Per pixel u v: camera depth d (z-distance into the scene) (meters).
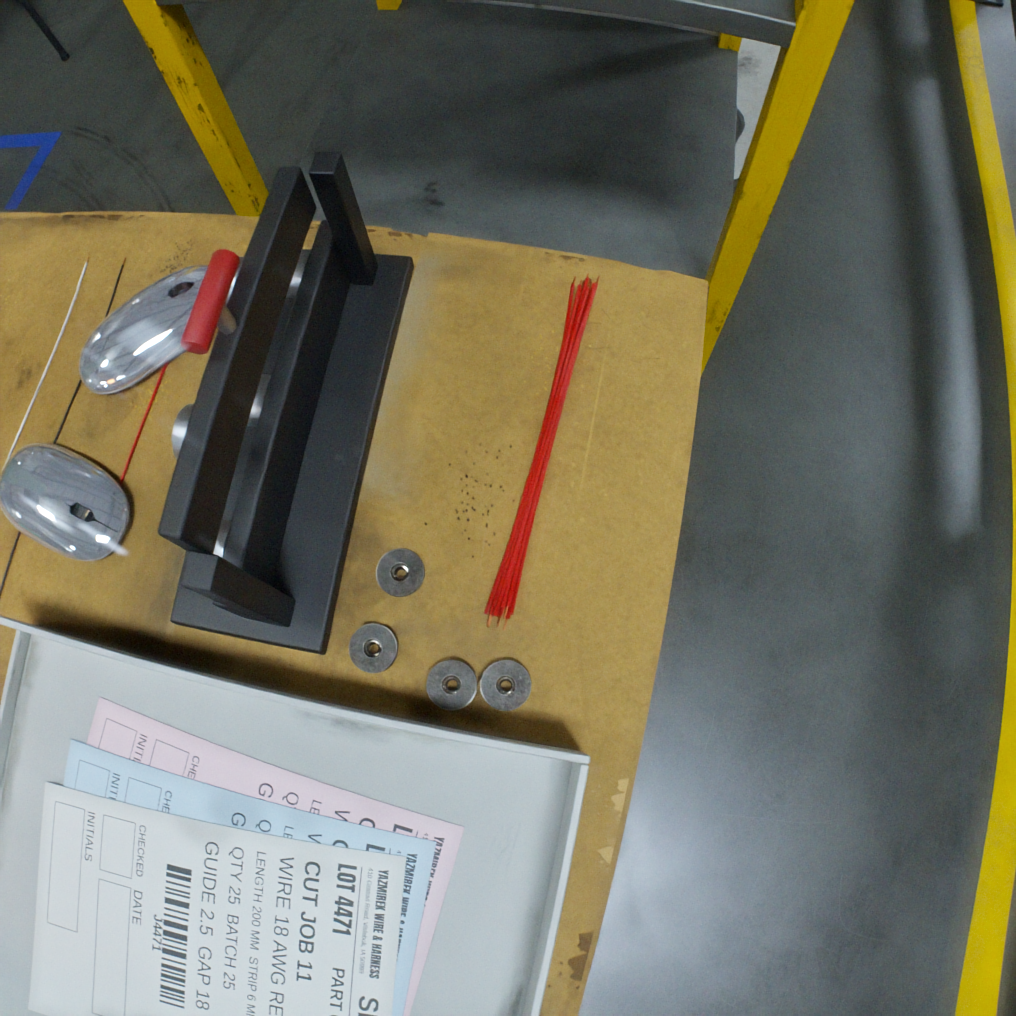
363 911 0.341
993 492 1.191
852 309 1.306
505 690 0.375
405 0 0.914
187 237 0.467
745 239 0.597
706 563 1.191
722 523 1.208
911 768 1.074
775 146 0.482
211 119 0.574
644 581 0.386
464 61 0.864
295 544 0.390
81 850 0.354
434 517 0.402
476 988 0.330
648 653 0.376
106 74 1.646
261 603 0.334
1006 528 1.171
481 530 0.398
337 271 0.404
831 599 1.161
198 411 0.291
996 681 1.099
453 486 0.406
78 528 0.390
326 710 0.318
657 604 0.382
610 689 0.372
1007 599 1.136
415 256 0.449
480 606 0.387
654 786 1.101
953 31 1.541
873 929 1.005
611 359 0.422
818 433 1.241
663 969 1.018
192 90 0.537
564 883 0.292
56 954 0.337
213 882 0.347
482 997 0.328
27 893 0.350
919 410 1.243
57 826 0.358
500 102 0.837
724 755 1.106
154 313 0.421
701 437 1.251
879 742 1.091
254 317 0.311
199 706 0.377
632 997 1.008
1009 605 1.133
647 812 1.090
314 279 0.381
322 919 0.340
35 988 0.331
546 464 0.401
